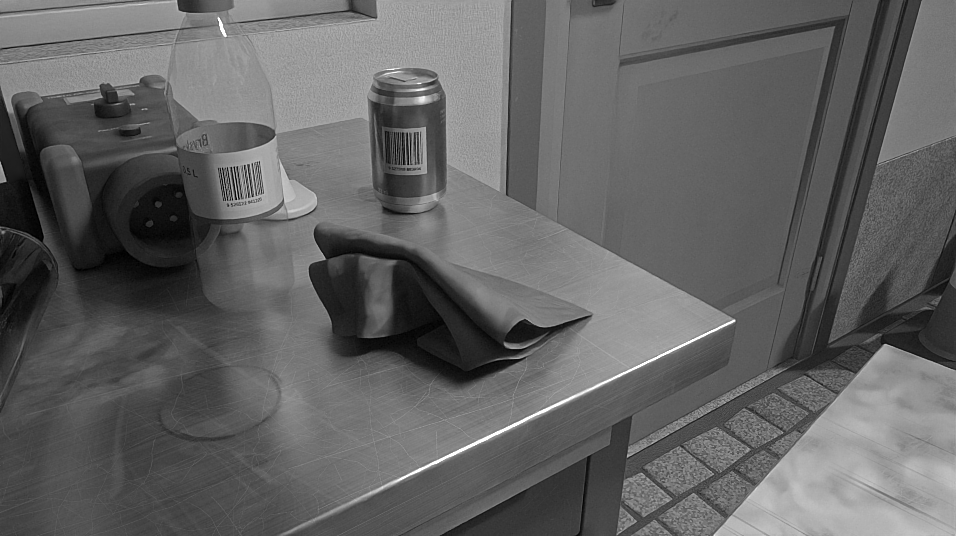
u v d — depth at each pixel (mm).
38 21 742
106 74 741
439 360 479
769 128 1472
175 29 818
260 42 816
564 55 1074
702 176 1407
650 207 1354
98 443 409
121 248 586
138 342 493
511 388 454
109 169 557
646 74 1217
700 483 1556
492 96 1026
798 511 410
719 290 1602
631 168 1282
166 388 452
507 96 1041
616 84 1179
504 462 432
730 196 1487
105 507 370
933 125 1838
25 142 670
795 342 1904
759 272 1670
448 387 455
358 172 757
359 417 430
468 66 984
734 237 1554
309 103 876
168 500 374
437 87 633
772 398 1793
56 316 520
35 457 400
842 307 1948
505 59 1014
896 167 1812
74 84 728
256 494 378
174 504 372
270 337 500
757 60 1366
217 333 503
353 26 870
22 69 699
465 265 589
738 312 1678
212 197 474
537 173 1122
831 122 1589
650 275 577
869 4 1497
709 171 1414
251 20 860
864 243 1874
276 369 469
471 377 464
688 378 516
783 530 398
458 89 989
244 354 483
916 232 2033
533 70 1041
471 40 971
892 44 1577
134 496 376
